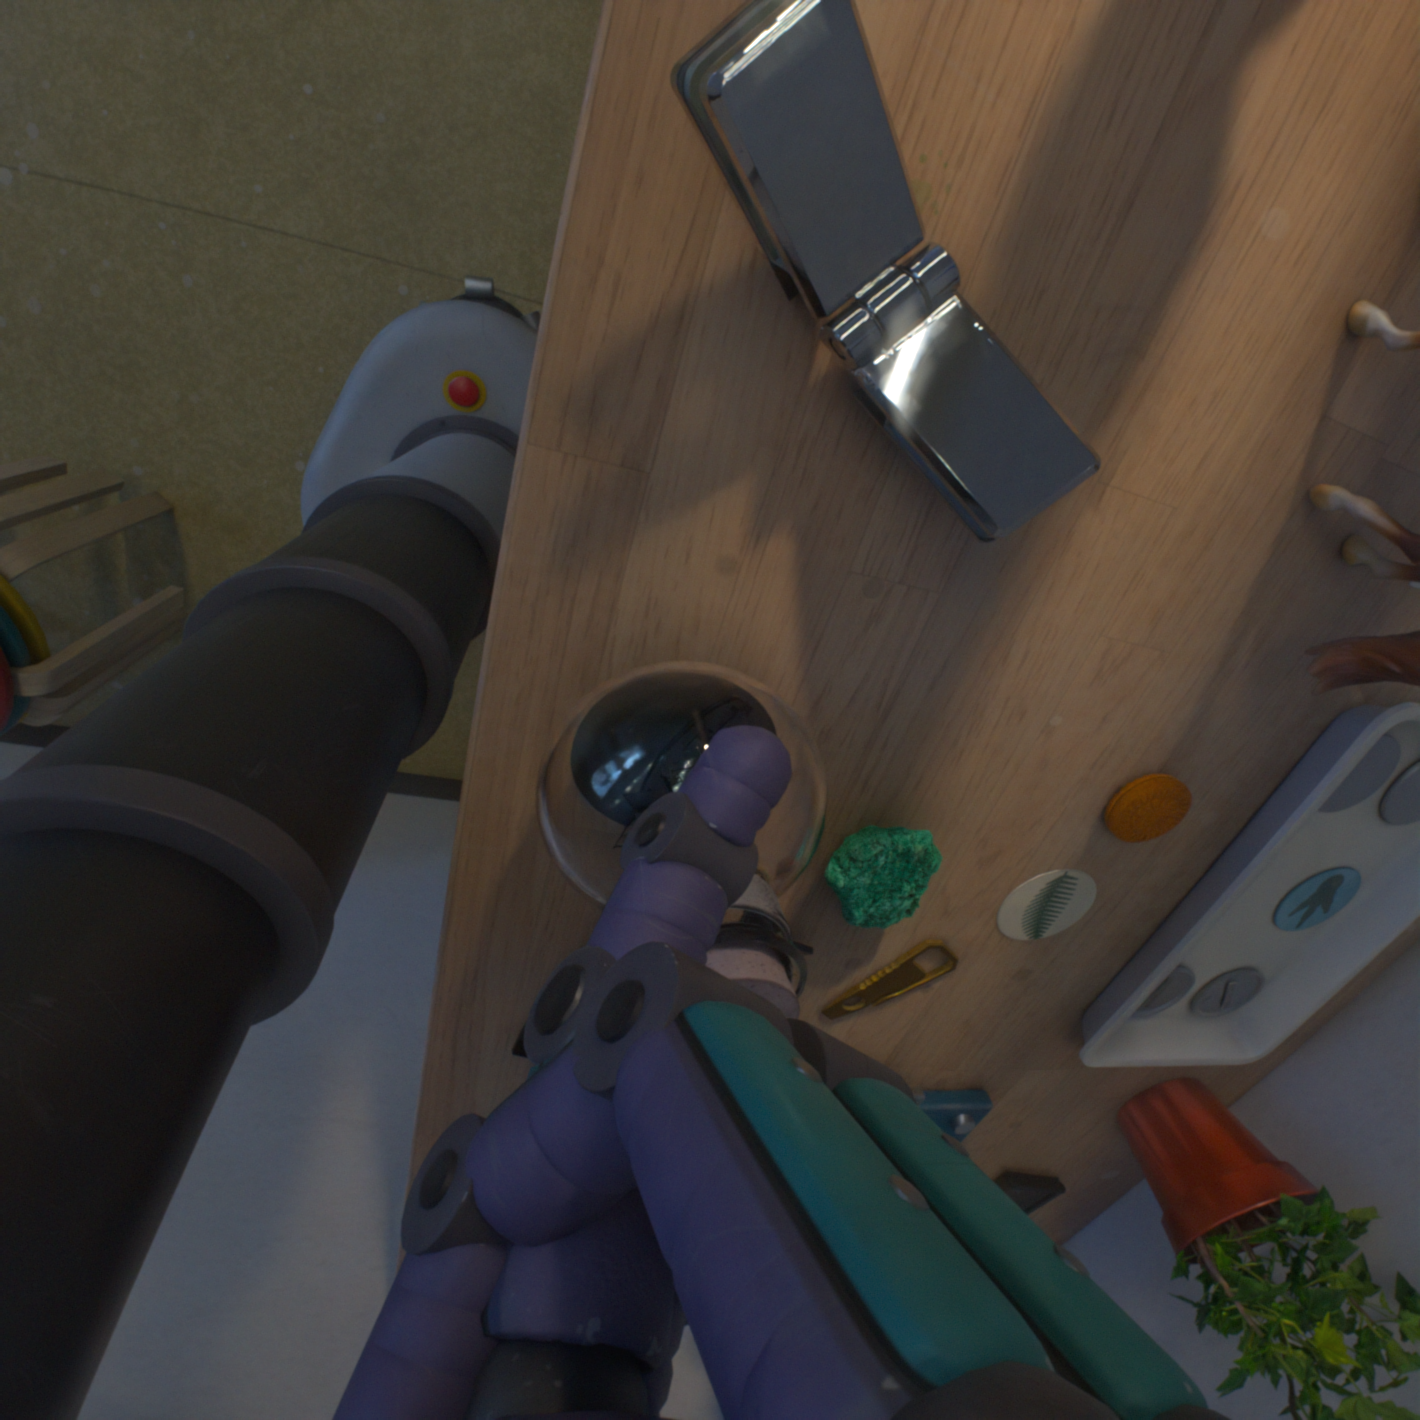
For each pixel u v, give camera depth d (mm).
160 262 852
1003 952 417
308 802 228
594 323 212
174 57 746
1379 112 207
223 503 1020
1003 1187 590
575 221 197
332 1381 545
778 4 149
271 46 757
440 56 788
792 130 158
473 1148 51
